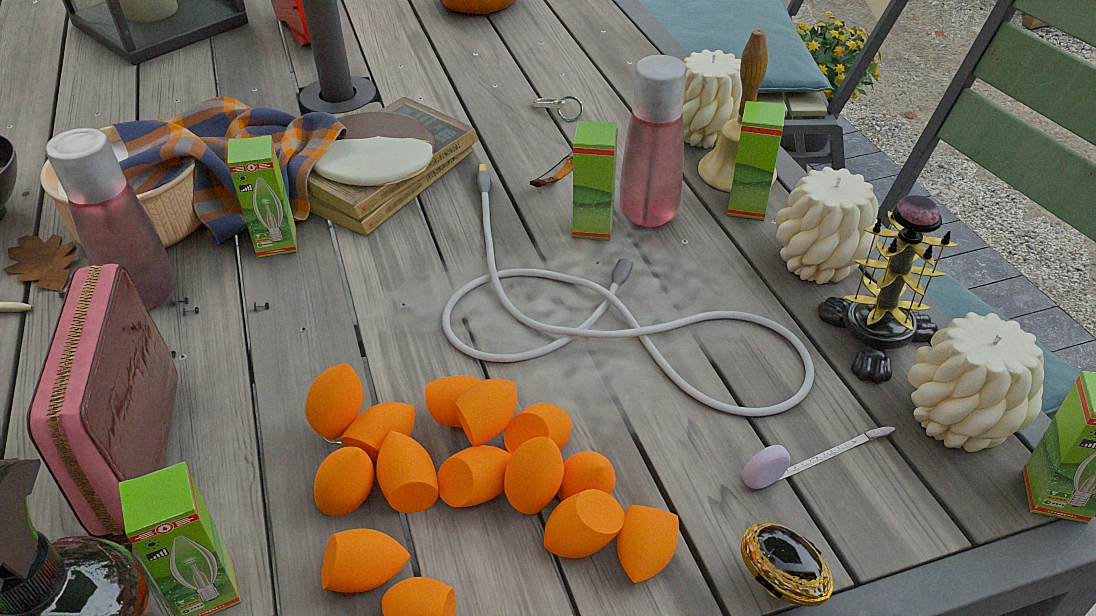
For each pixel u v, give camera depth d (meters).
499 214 0.882
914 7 2.899
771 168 0.827
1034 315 1.824
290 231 0.823
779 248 0.836
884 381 0.710
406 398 0.702
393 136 0.908
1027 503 0.624
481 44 1.154
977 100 1.171
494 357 0.725
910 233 0.665
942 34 2.749
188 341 0.753
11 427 0.687
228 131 0.949
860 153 2.275
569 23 1.196
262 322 0.770
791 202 0.777
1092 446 0.563
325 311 0.779
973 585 0.578
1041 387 0.637
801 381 0.711
